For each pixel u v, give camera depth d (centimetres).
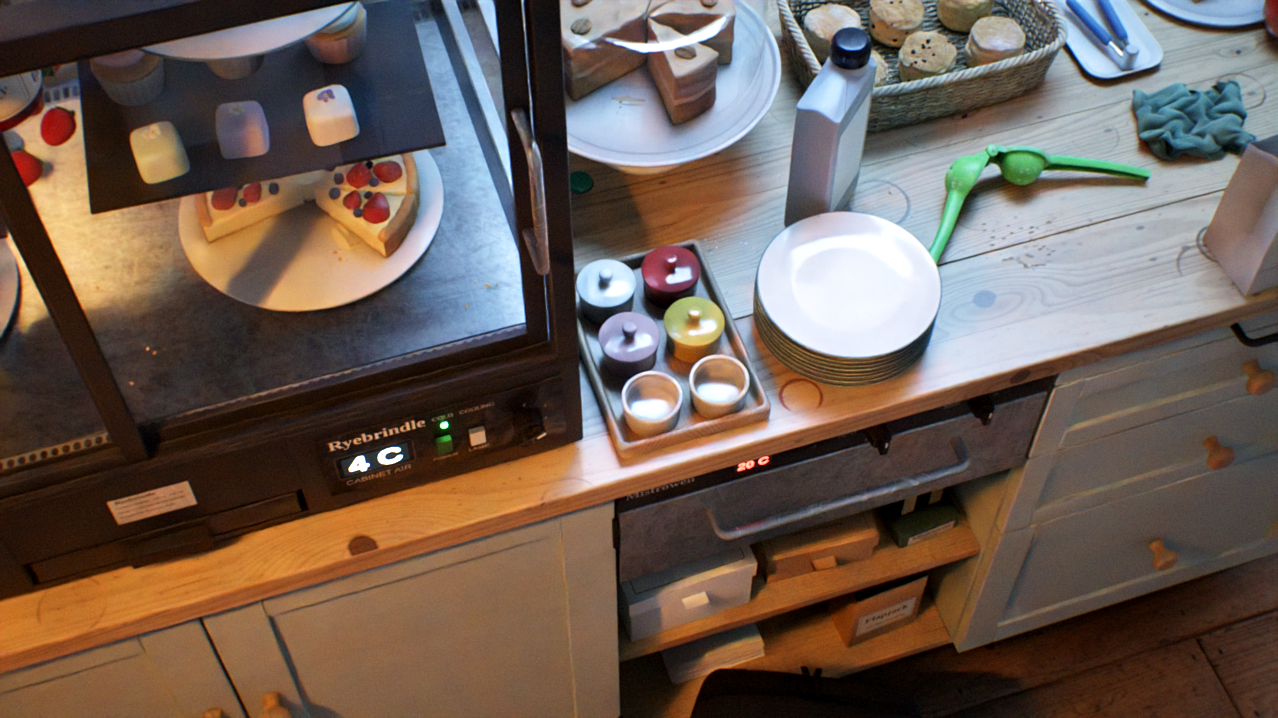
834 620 243.4
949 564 235.4
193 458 150.2
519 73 127.9
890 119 195.4
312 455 155.9
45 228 123.4
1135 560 238.4
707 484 178.1
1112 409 196.8
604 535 179.5
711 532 187.3
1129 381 190.9
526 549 177.8
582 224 188.6
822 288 175.7
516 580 182.6
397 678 192.3
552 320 151.8
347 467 158.9
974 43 199.5
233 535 162.6
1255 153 173.7
